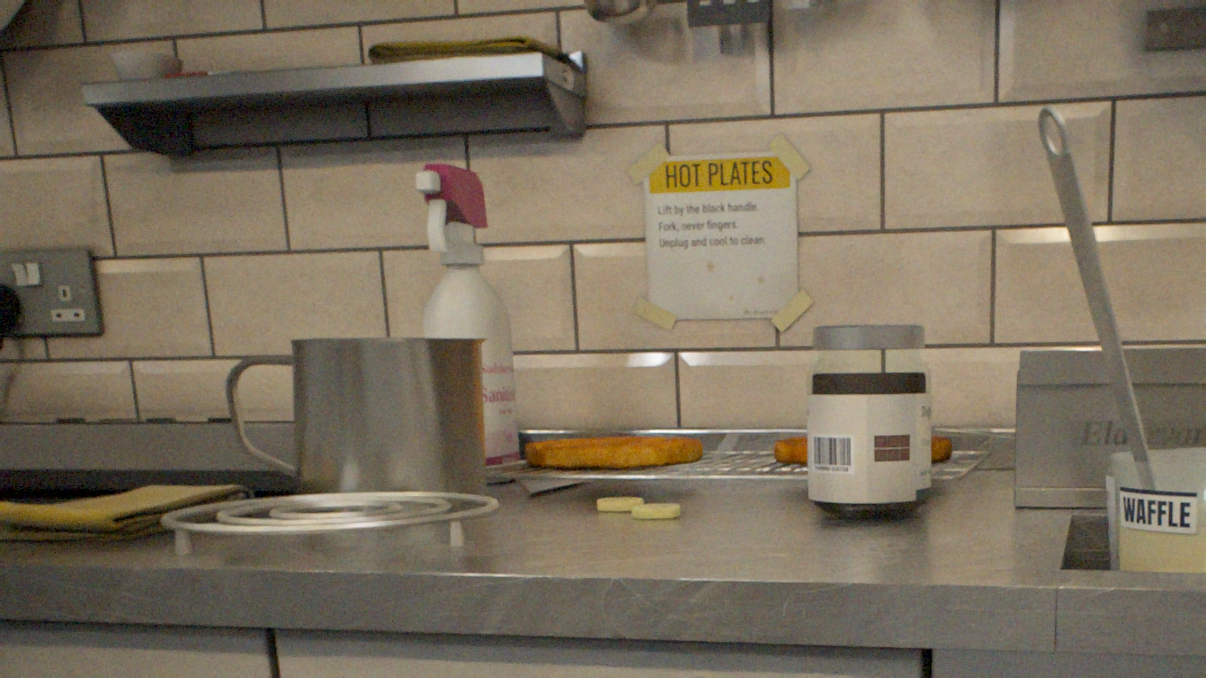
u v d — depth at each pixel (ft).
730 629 1.958
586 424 4.155
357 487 2.761
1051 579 1.902
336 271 4.205
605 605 1.991
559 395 4.150
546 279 4.066
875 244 3.836
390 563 2.148
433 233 3.390
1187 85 3.565
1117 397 2.217
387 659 2.167
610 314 4.051
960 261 3.796
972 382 3.872
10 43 4.255
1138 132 3.614
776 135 3.818
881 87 3.726
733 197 3.881
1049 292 3.766
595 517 2.774
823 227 3.859
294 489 3.169
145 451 3.225
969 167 3.729
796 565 2.068
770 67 3.783
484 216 3.578
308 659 2.199
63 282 4.385
